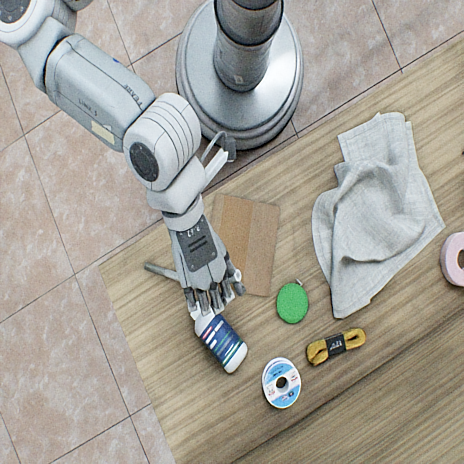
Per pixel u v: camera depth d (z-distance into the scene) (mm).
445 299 862
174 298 862
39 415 1711
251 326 861
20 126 1730
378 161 820
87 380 1714
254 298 862
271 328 861
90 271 1721
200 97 1581
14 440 1709
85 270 1721
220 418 858
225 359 813
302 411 858
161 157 500
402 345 861
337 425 755
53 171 1727
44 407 1712
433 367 732
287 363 830
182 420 858
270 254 859
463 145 868
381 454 607
